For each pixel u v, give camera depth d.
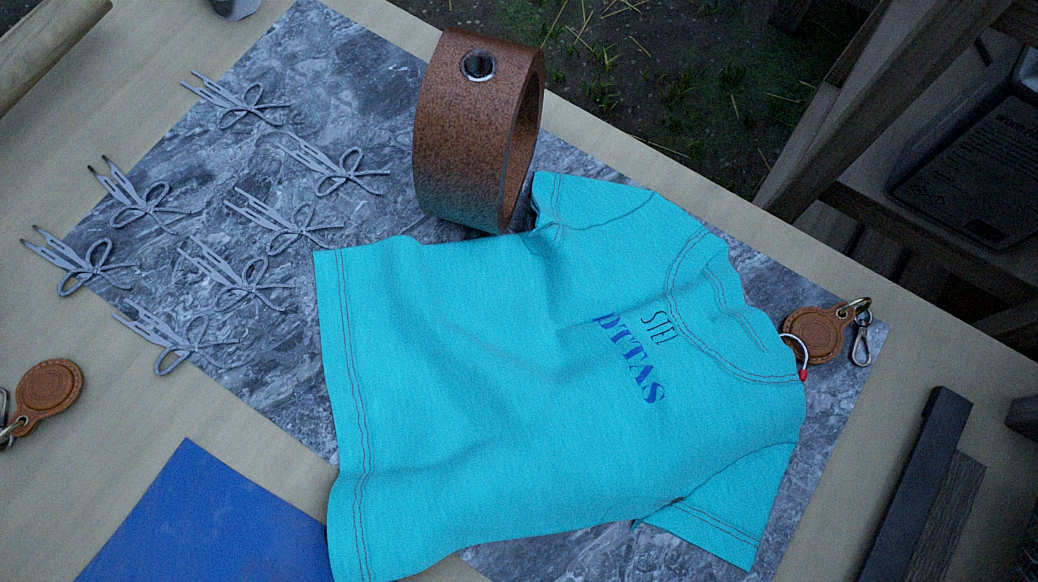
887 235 0.918
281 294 0.503
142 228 0.520
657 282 0.505
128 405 0.473
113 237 0.517
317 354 0.487
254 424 0.470
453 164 0.416
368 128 0.554
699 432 0.434
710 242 0.518
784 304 0.506
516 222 0.527
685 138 1.485
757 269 0.516
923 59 0.618
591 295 0.484
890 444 0.472
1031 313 0.837
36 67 0.498
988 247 0.841
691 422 0.432
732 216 0.532
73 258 0.509
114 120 0.555
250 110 0.554
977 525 0.453
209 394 0.477
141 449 0.463
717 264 0.512
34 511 0.447
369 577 0.406
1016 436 0.475
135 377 0.480
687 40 1.580
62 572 0.435
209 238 0.518
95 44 0.581
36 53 0.494
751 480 0.455
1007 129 0.687
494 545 0.444
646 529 0.449
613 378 0.448
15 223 0.521
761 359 0.458
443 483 0.419
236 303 0.500
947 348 0.497
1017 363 0.493
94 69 0.572
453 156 0.411
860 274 0.516
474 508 0.417
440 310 0.485
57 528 0.444
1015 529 0.453
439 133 0.404
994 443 0.473
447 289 0.500
